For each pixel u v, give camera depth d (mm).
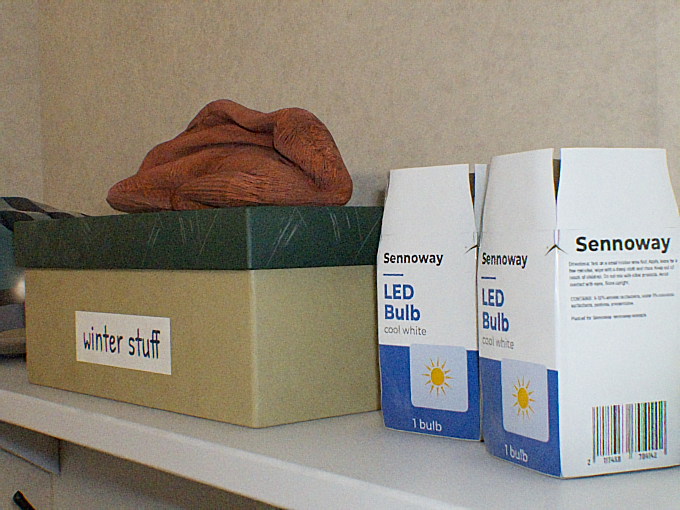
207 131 682
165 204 657
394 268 507
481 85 646
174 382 581
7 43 1143
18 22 1150
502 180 434
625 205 411
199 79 902
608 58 573
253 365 525
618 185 411
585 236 403
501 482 400
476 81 649
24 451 1078
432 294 491
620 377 408
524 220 418
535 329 411
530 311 414
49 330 697
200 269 558
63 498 1096
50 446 1094
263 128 655
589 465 404
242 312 530
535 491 385
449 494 383
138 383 610
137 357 610
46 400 642
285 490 445
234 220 526
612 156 411
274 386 532
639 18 557
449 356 486
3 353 933
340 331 558
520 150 623
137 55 987
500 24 633
